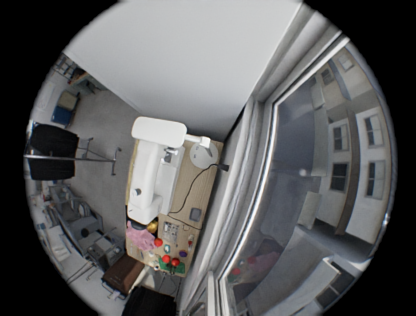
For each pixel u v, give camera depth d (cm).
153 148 40.5
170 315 36.3
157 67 21.1
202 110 45.0
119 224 142.5
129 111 146.0
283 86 21.7
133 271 90.1
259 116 36.0
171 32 10.2
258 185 29.2
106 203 142.8
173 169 61.1
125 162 144.6
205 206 68.9
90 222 114.8
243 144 37.6
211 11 5.5
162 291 85.1
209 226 57.2
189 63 19.6
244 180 35.6
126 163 144.6
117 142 145.0
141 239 66.1
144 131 29.3
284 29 5.3
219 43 12.8
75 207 118.4
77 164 142.8
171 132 29.3
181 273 67.6
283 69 18.0
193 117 55.2
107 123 145.3
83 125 144.5
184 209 68.8
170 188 60.9
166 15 5.7
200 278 36.4
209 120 54.5
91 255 57.1
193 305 28.0
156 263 66.3
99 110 145.5
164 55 16.8
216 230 37.0
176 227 68.5
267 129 30.1
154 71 22.8
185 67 21.1
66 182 140.8
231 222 35.3
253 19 5.8
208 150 41.5
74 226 73.9
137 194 36.0
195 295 34.2
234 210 34.6
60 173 44.2
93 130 144.7
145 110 55.7
